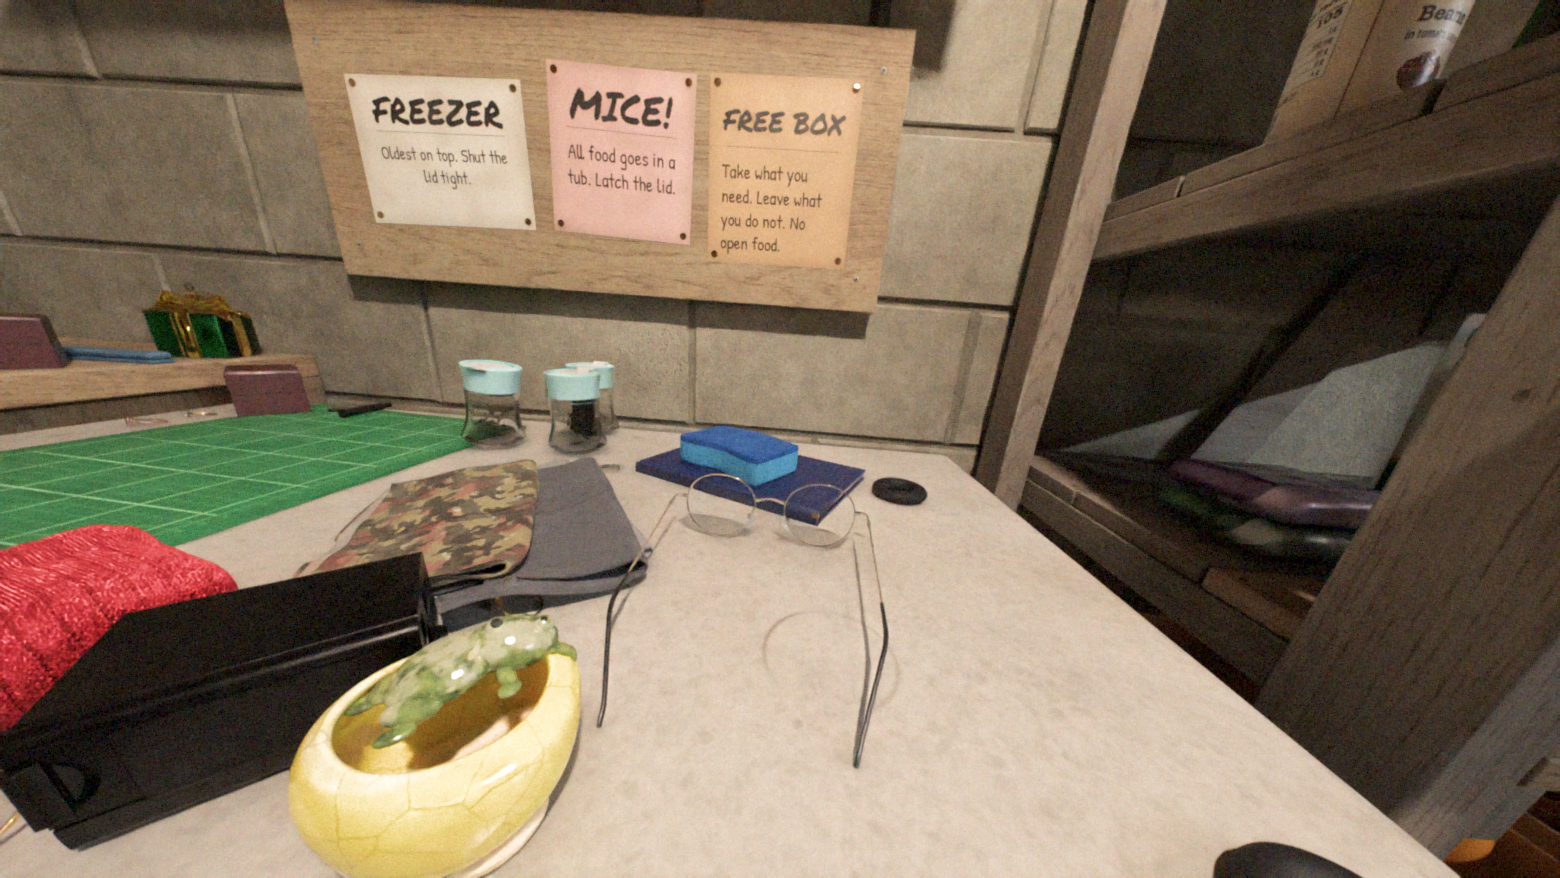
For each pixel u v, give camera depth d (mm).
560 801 125
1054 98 491
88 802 102
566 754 116
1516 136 195
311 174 557
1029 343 513
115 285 619
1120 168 511
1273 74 474
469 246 547
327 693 125
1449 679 179
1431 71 270
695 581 235
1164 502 409
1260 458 617
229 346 546
